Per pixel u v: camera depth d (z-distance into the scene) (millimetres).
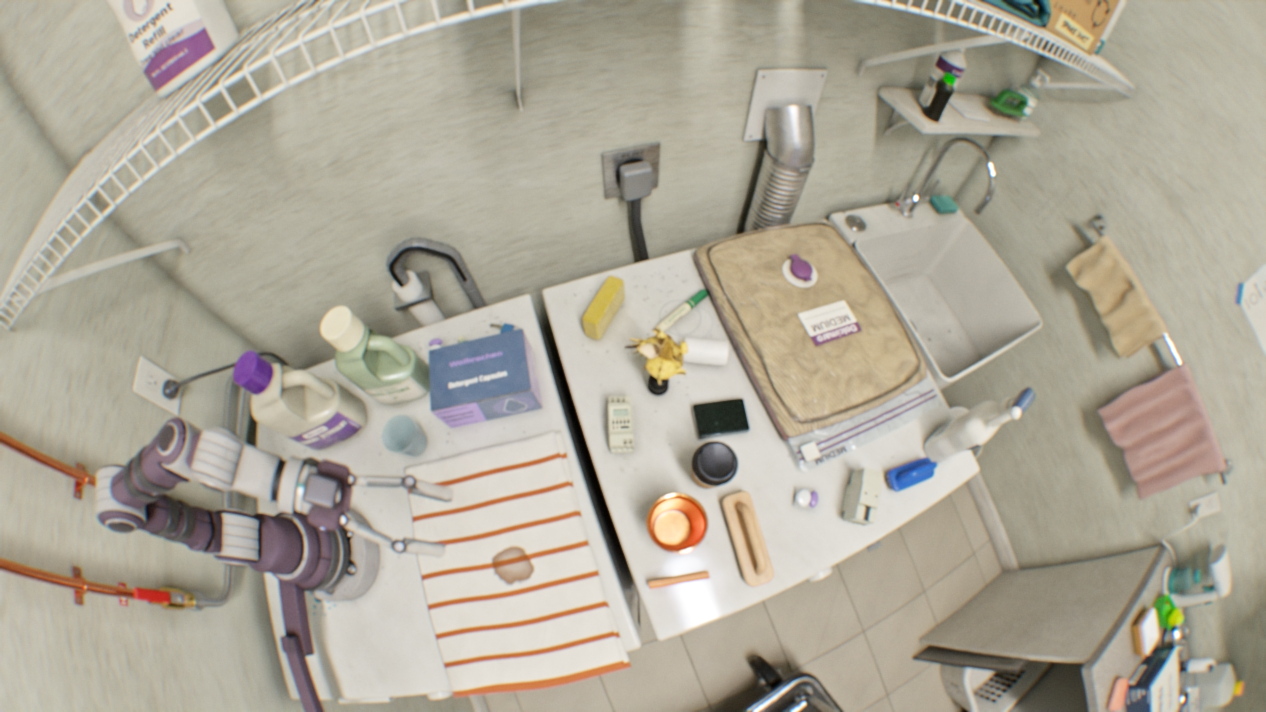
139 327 395
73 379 233
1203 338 462
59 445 186
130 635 196
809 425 655
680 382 737
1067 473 1019
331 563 470
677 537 613
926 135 938
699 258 822
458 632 528
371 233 682
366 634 510
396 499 625
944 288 1348
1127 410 710
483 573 577
